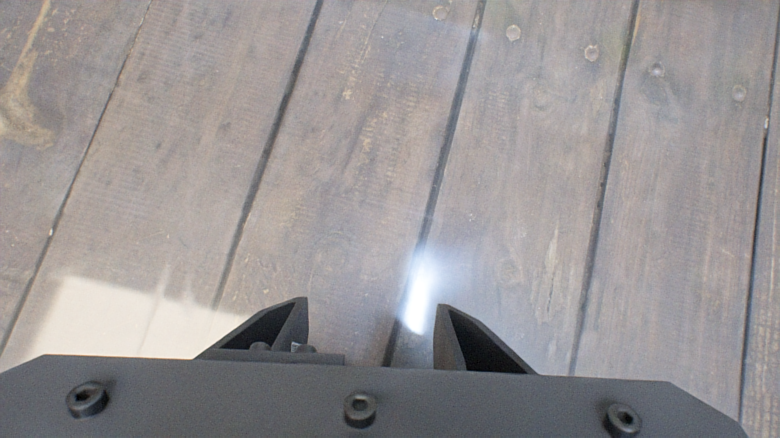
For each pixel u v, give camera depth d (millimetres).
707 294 252
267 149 248
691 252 256
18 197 233
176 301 230
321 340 232
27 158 237
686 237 257
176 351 226
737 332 250
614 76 272
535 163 259
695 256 256
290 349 121
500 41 271
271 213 242
